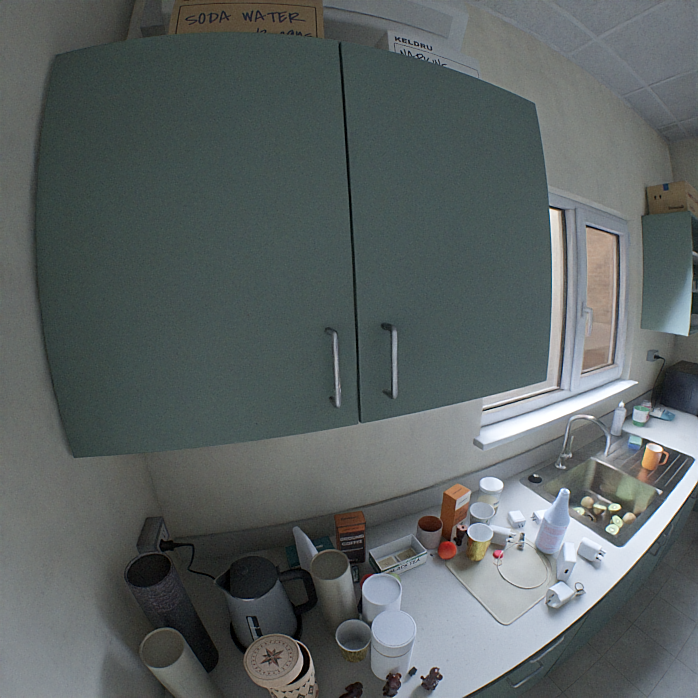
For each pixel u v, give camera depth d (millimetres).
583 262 1137
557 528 679
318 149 418
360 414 515
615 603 778
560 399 1255
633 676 601
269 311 442
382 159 448
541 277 589
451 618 576
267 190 409
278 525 862
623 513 910
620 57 773
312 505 895
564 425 1221
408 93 438
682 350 1566
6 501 225
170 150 358
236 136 381
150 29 484
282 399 469
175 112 347
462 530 790
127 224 360
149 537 570
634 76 854
